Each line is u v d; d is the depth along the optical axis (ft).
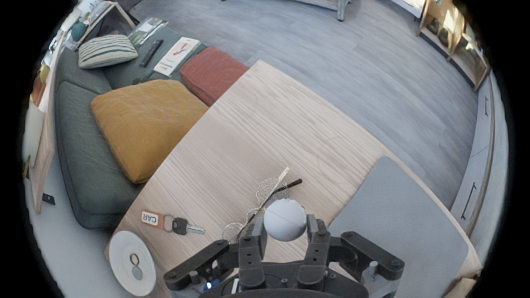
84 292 0.556
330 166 0.934
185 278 0.354
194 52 2.734
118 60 2.686
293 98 1.042
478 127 2.741
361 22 4.263
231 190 0.974
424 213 0.787
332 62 4.047
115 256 0.917
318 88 3.937
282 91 1.061
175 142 1.686
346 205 0.866
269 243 0.890
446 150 3.211
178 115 1.888
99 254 0.951
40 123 0.581
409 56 3.843
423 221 0.778
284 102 1.043
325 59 4.088
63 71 1.596
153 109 1.768
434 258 0.711
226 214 0.950
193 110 2.058
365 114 3.671
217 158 1.023
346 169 0.919
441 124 3.353
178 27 5.162
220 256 0.453
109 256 0.896
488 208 1.445
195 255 0.432
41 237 0.451
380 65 3.881
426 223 0.772
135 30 3.323
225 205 0.961
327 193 0.907
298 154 0.969
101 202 1.047
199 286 0.357
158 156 1.524
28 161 0.459
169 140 1.652
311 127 0.991
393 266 0.303
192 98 2.245
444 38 3.296
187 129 1.811
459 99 3.376
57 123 1.236
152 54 2.865
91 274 0.737
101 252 0.985
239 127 1.045
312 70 4.058
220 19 4.921
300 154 0.967
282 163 0.970
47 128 0.596
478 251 1.200
